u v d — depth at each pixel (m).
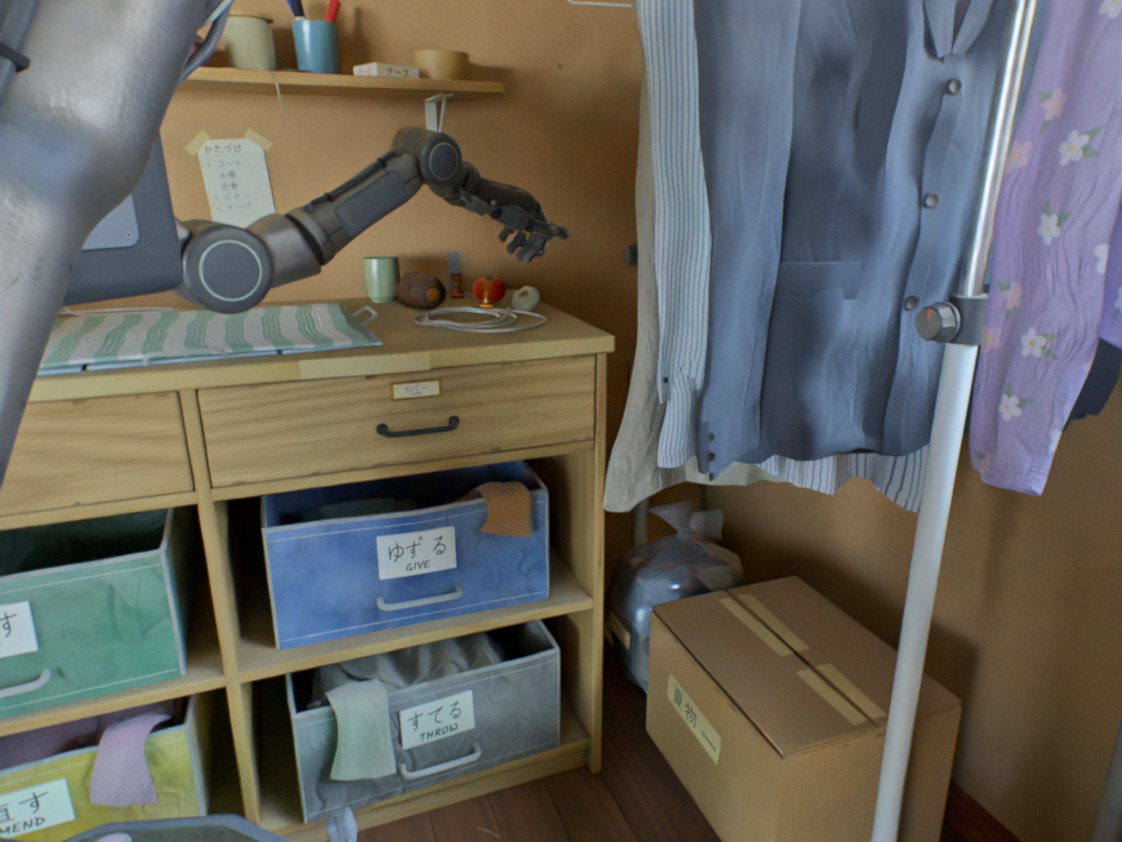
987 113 0.818
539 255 1.246
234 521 1.282
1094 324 0.624
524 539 1.212
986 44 0.788
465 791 1.312
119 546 1.343
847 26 0.778
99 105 0.306
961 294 0.790
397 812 1.275
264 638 1.160
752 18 0.748
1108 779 0.766
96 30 0.305
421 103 1.427
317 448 1.023
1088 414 0.902
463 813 1.290
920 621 0.898
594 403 1.151
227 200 1.361
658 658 1.264
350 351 1.019
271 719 1.402
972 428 0.740
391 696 1.169
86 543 1.322
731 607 1.264
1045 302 0.642
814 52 0.790
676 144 0.884
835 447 0.928
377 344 1.052
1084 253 0.616
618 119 1.567
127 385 0.909
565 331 1.145
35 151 0.295
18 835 1.065
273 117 1.350
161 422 0.947
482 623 1.199
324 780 1.170
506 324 1.187
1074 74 0.609
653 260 1.000
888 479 1.110
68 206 0.312
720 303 0.821
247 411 0.978
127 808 1.107
